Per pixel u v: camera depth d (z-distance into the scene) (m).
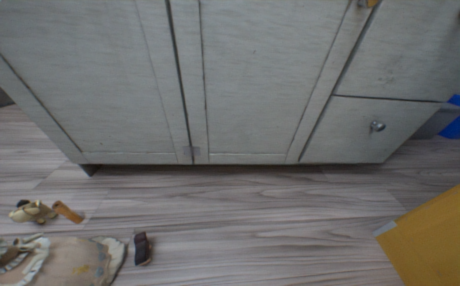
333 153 0.580
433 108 0.476
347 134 0.520
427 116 0.496
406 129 0.527
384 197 0.636
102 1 0.267
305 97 0.421
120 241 0.408
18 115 0.859
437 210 0.357
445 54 0.370
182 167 0.665
